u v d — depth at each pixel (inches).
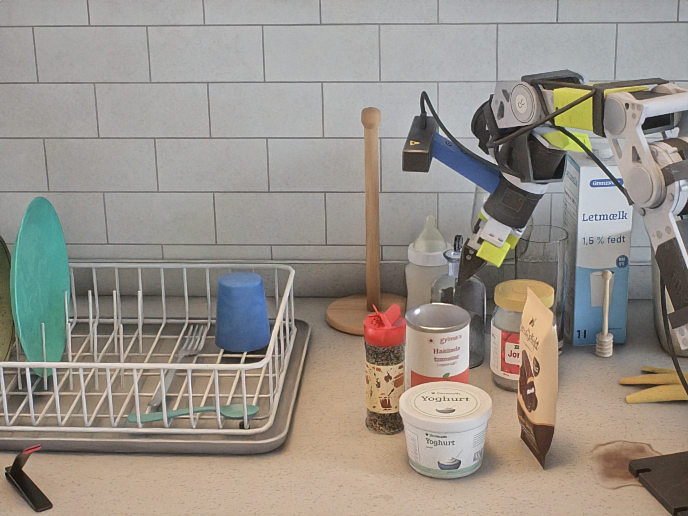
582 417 61.88
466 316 62.41
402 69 71.18
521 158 62.03
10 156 74.23
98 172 74.21
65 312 66.61
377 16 70.33
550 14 69.71
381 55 71.00
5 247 66.60
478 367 66.96
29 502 55.60
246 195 74.10
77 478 57.63
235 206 74.36
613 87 55.92
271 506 55.23
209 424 61.51
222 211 74.51
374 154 69.49
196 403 63.48
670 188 54.37
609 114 55.87
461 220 73.78
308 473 57.65
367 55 71.05
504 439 60.09
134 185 74.33
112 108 72.93
